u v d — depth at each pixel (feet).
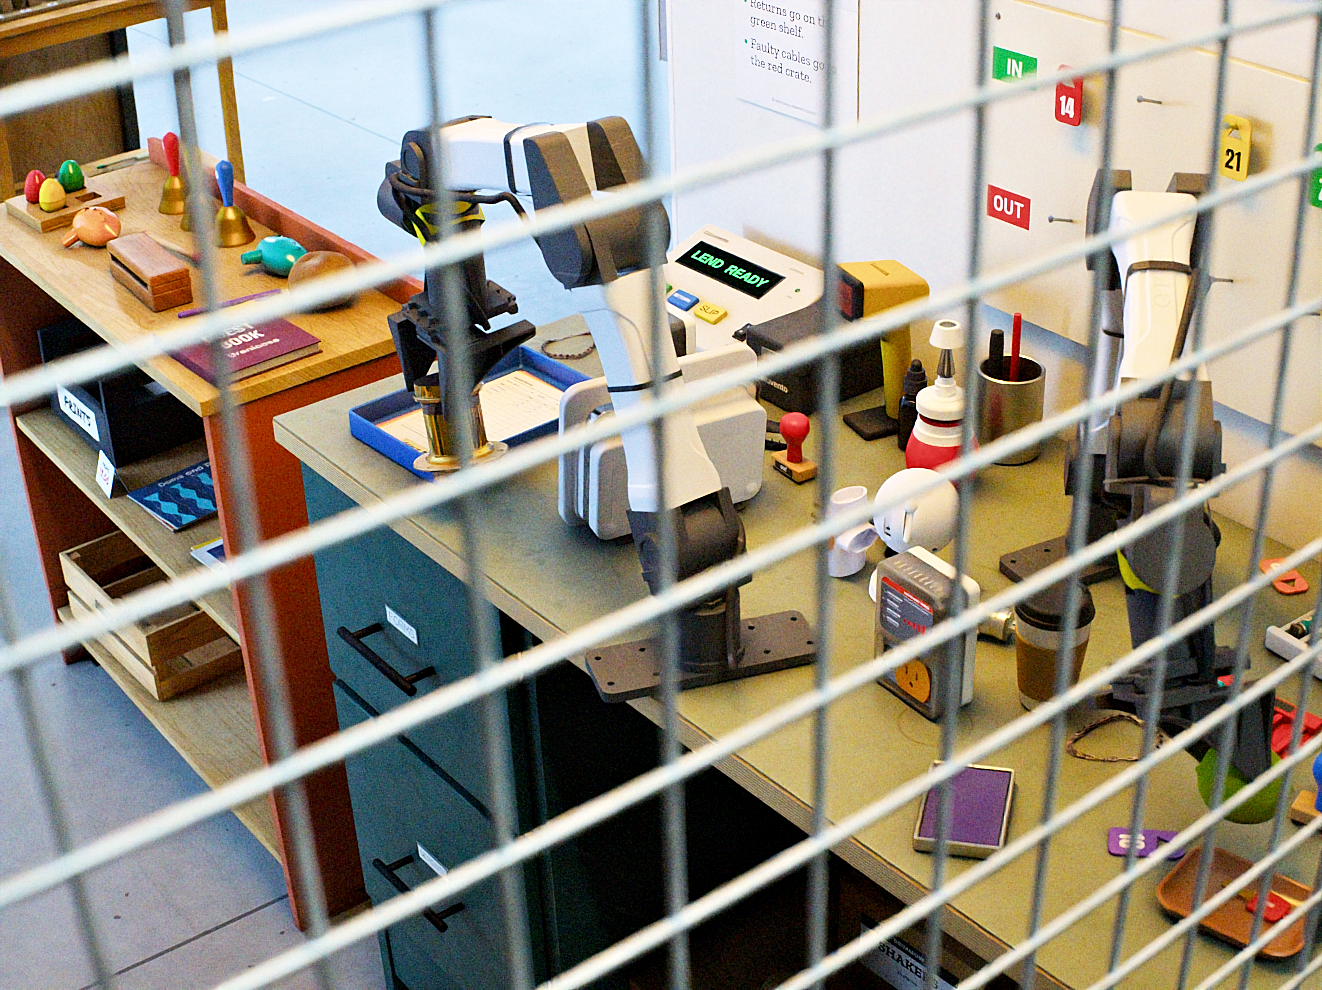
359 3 23.952
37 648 1.067
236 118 16.551
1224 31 1.589
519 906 6.507
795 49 6.886
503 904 1.432
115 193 9.171
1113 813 4.649
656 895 6.749
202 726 9.359
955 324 5.889
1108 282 4.888
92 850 1.151
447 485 1.228
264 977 1.280
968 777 4.742
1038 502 6.056
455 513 6.087
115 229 8.628
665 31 7.580
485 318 5.754
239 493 1.133
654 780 1.473
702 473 5.085
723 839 6.875
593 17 22.823
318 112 19.738
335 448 6.510
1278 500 5.764
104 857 1.153
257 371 7.368
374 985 8.243
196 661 9.836
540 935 6.555
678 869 1.546
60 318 9.731
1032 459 6.294
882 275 6.223
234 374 7.299
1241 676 2.077
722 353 5.873
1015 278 1.524
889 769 4.847
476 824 6.561
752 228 7.467
